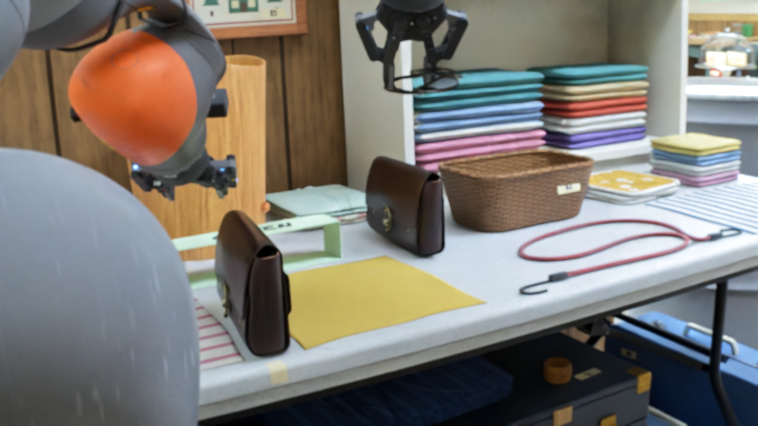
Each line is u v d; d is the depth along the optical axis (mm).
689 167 1636
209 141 1224
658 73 1856
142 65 765
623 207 1497
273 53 1605
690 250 1216
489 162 1496
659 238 1288
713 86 2690
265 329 880
